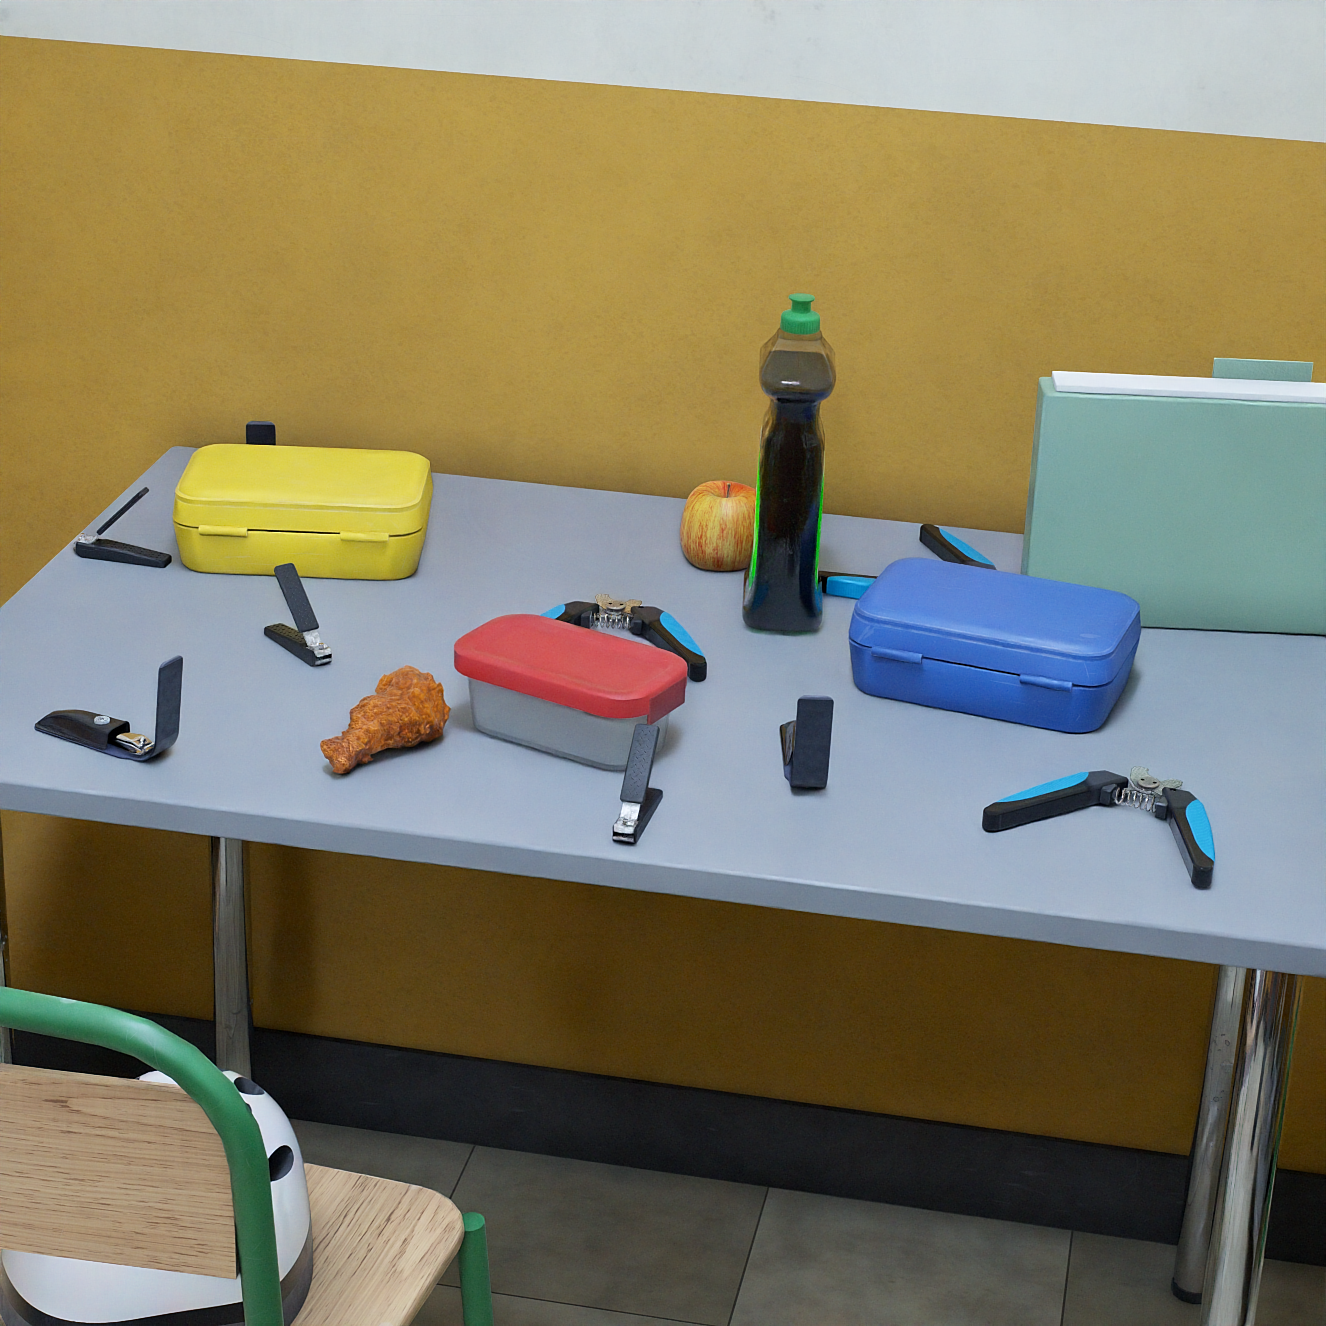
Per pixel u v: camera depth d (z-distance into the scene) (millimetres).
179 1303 1863
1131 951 1944
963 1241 2843
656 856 1997
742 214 2532
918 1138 2859
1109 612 2232
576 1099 2919
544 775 2105
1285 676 2317
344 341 2653
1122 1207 2844
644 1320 2709
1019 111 2449
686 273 2563
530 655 2144
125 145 2619
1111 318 2504
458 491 2631
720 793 2089
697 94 2498
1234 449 2329
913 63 2451
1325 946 1916
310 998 2944
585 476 2659
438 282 2612
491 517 2574
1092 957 2751
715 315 2573
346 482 2431
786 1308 2734
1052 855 2019
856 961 2803
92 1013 1576
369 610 2372
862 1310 2735
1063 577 2379
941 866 1998
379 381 2662
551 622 2192
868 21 2444
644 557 2500
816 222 2522
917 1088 2846
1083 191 2465
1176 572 2374
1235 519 2353
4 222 2672
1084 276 2494
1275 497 2345
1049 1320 2731
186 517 2405
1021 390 2545
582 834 2023
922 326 2540
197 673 2246
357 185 2591
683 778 2109
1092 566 2374
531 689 2107
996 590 2264
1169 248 2470
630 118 2518
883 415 2579
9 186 2657
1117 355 2516
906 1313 2733
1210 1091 2672
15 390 2738
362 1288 1989
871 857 2007
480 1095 2940
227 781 2078
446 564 2469
